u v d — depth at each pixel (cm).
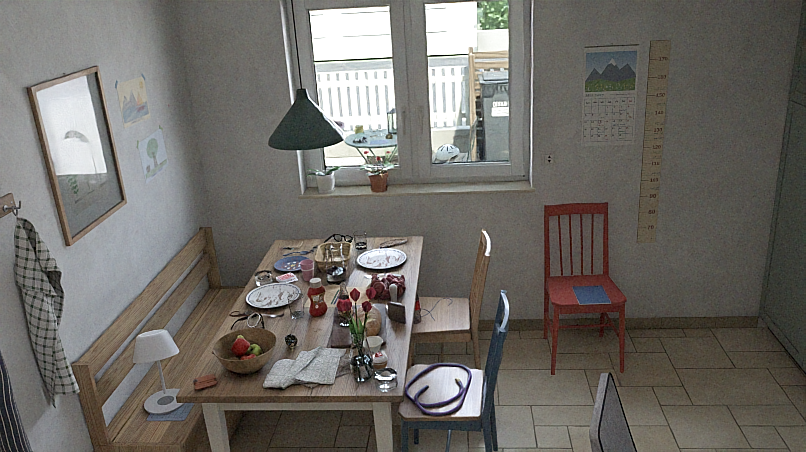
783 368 397.2
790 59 380.9
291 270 376.2
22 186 254.8
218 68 406.2
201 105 415.0
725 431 349.7
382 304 333.1
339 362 288.1
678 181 410.2
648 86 390.7
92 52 305.3
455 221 429.7
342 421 375.0
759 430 349.0
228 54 402.8
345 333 309.4
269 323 325.7
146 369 348.2
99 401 287.9
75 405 285.1
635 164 408.4
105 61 316.2
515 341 440.8
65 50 284.6
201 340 372.5
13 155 250.2
